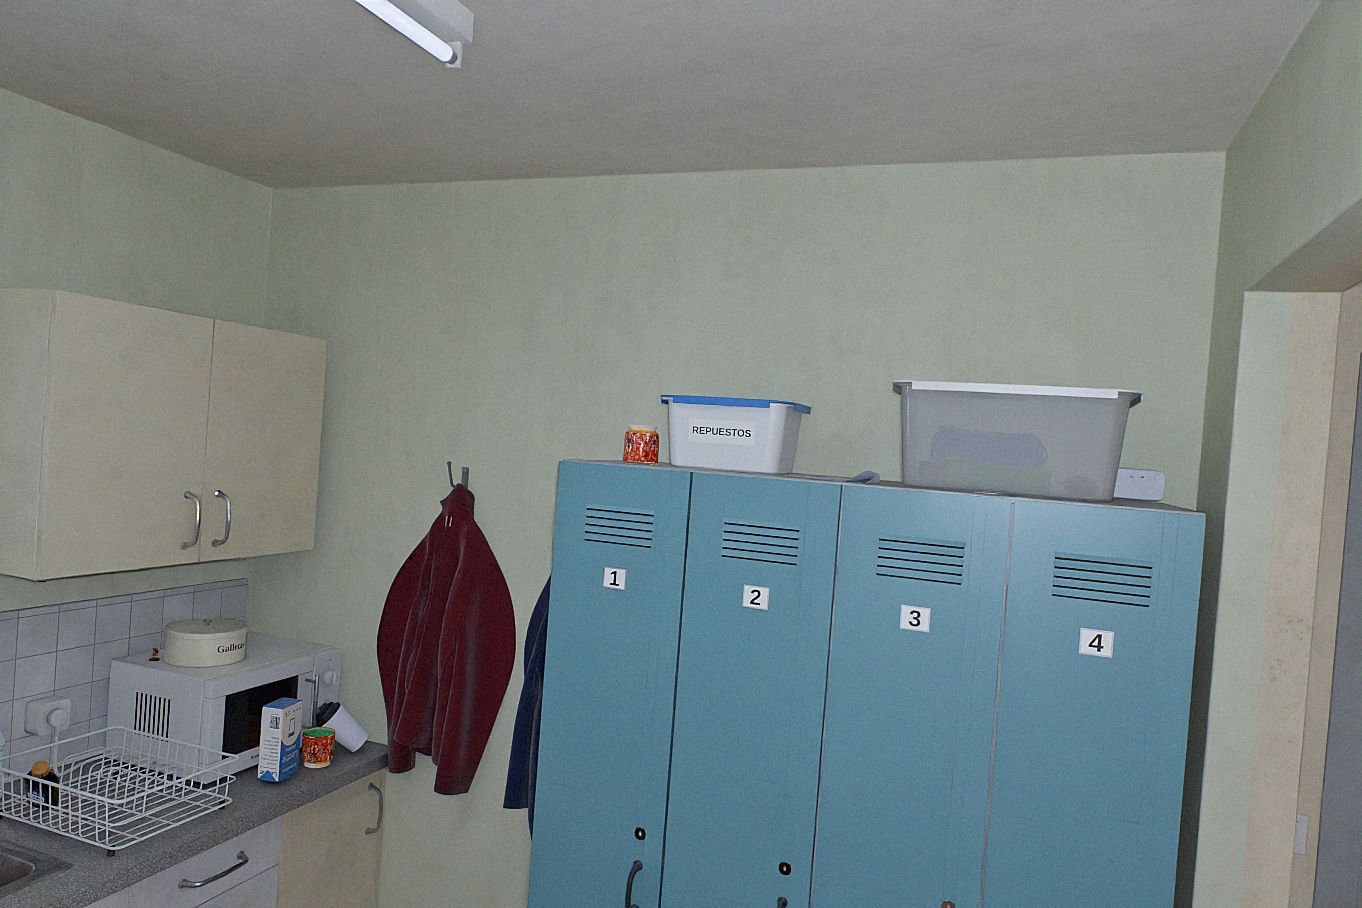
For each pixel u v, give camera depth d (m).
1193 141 1.882
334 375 2.753
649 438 2.136
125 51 1.824
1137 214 1.981
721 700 1.783
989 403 2.009
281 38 1.705
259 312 2.837
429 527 2.626
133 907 1.914
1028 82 1.655
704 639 1.797
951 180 2.121
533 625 2.496
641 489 1.848
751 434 1.940
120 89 2.047
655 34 1.572
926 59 1.592
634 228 2.406
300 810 2.351
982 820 1.610
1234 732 1.647
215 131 2.304
